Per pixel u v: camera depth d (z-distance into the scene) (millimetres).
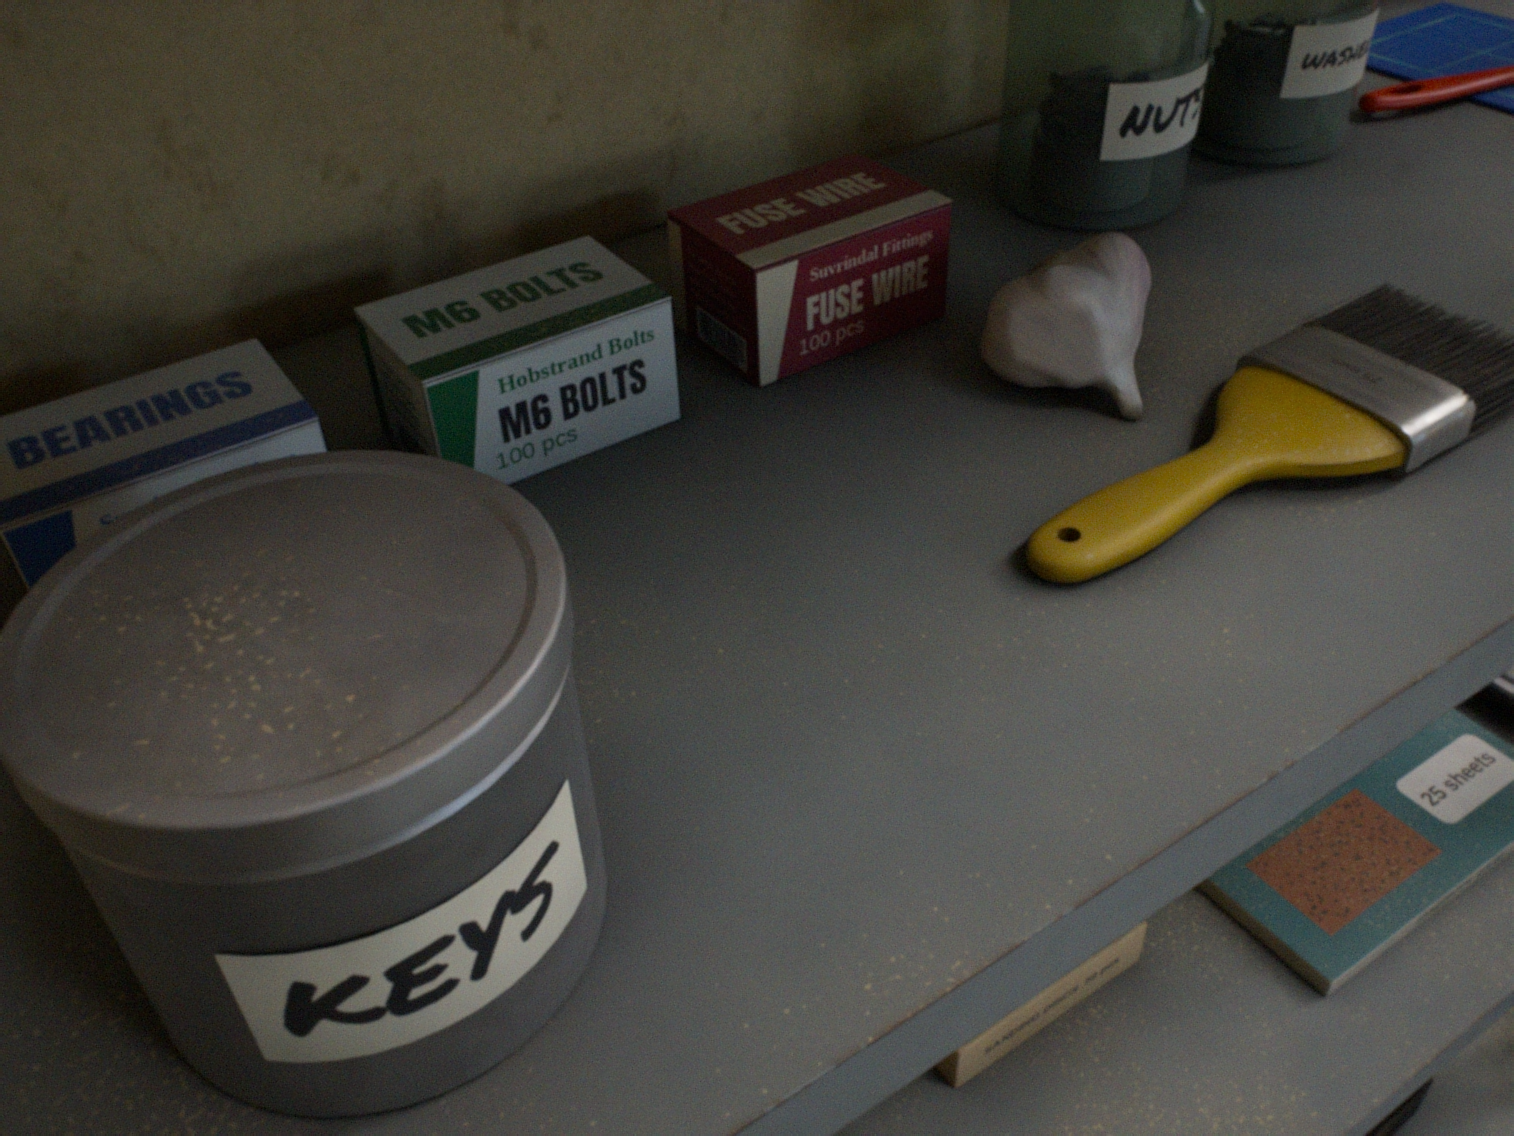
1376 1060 701
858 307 529
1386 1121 1086
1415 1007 724
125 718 249
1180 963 750
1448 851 786
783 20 632
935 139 724
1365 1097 685
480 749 246
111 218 508
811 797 359
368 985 264
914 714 382
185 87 500
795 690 391
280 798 231
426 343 454
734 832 351
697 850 346
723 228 515
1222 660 395
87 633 268
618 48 591
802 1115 302
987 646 403
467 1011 282
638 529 454
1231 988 737
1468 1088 1106
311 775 236
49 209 495
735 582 430
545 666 259
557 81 583
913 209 523
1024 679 391
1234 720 376
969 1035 333
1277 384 476
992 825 350
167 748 243
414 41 539
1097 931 345
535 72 575
